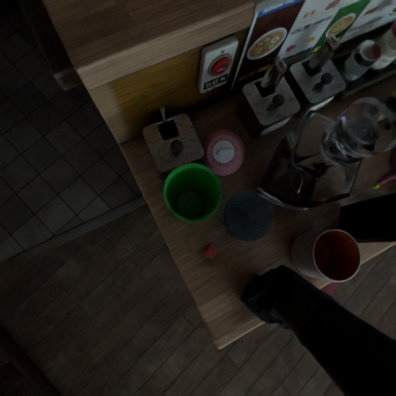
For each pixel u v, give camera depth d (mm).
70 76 305
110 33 275
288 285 303
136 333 1248
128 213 1335
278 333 1304
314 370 1291
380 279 1394
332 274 423
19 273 1246
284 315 278
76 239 1293
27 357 1181
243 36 349
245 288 441
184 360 1247
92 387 1196
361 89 499
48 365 1195
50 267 1262
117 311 1256
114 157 1375
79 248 1288
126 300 1268
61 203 1314
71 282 1259
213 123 484
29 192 1310
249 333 1292
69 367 1201
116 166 1369
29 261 1258
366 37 545
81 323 1234
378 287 1386
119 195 1346
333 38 384
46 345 1207
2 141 1339
